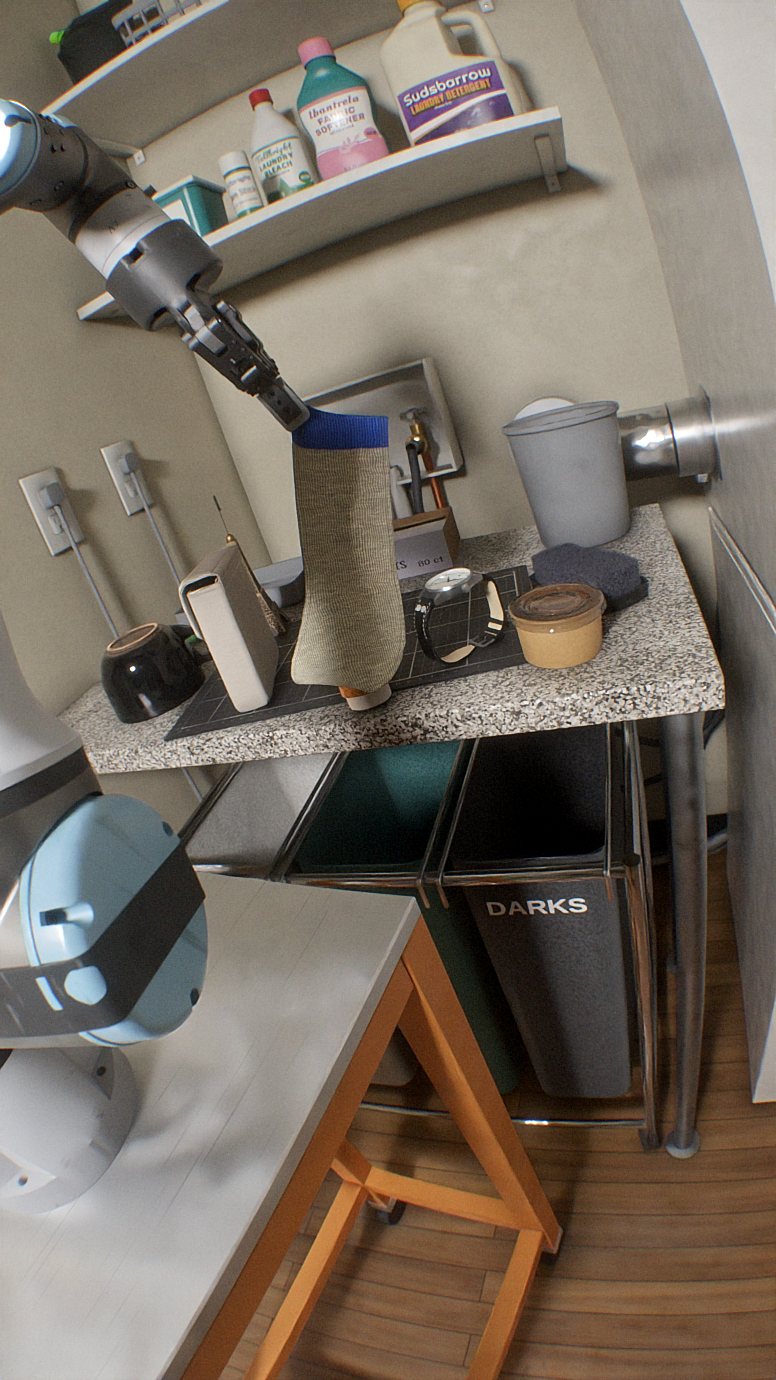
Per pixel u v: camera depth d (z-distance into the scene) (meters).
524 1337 0.661
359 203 0.762
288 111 0.835
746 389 0.511
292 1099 0.287
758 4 0.229
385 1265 0.823
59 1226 0.236
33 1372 0.160
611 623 0.529
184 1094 0.302
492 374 1.026
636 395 0.980
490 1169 0.565
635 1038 1.076
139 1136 0.282
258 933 0.403
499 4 0.657
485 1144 0.523
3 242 0.689
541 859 0.606
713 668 0.423
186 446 1.091
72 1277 0.209
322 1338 0.720
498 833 0.844
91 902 0.178
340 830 0.828
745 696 0.857
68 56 0.689
